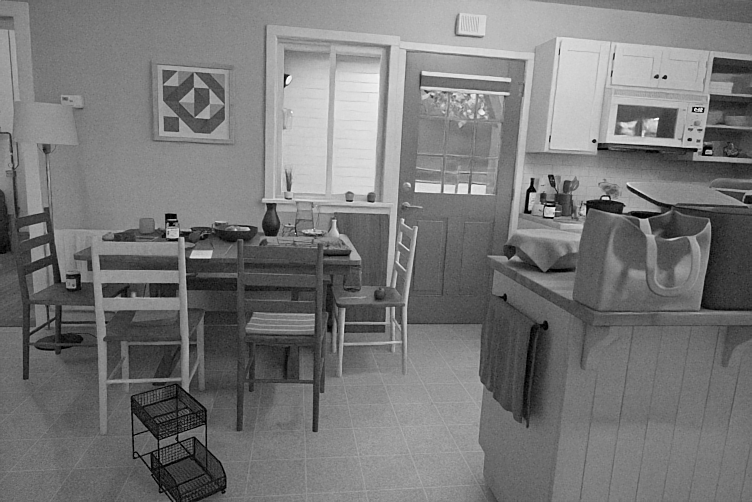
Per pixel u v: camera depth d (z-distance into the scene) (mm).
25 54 3198
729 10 3624
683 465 1596
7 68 5546
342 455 2186
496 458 1960
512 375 1676
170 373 2847
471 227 3881
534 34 3672
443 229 3858
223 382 2815
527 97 3732
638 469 1573
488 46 3638
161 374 2773
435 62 3607
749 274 1359
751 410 1596
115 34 3269
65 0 3192
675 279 1311
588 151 3569
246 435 2302
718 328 1521
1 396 2542
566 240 1725
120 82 3325
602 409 1512
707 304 1384
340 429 2392
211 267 2546
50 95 3278
